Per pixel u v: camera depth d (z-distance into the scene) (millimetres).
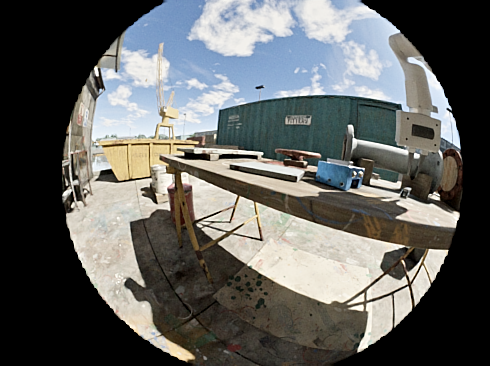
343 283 569
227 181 265
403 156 243
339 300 445
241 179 246
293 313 414
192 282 536
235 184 251
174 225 1031
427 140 111
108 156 1341
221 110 4430
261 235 1056
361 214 129
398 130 168
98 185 1228
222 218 1353
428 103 69
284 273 714
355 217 134
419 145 133
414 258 456
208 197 1882
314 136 2742
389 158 275
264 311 432
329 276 656
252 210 1643
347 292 487
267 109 3326
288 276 688
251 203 1863
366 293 423
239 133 4048
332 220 153
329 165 261
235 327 318
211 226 1174
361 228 129
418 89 76
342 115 2300
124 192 1386
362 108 1935
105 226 580
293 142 3073
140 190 1631
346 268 699
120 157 1607
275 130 3301
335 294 497
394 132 1607
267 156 3576
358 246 937
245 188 237
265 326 339
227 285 580
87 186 966
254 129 3712
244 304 467
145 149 2103
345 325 257
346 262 764
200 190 2131
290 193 189
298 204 180
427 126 99
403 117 141
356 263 729
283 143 3229
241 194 245
